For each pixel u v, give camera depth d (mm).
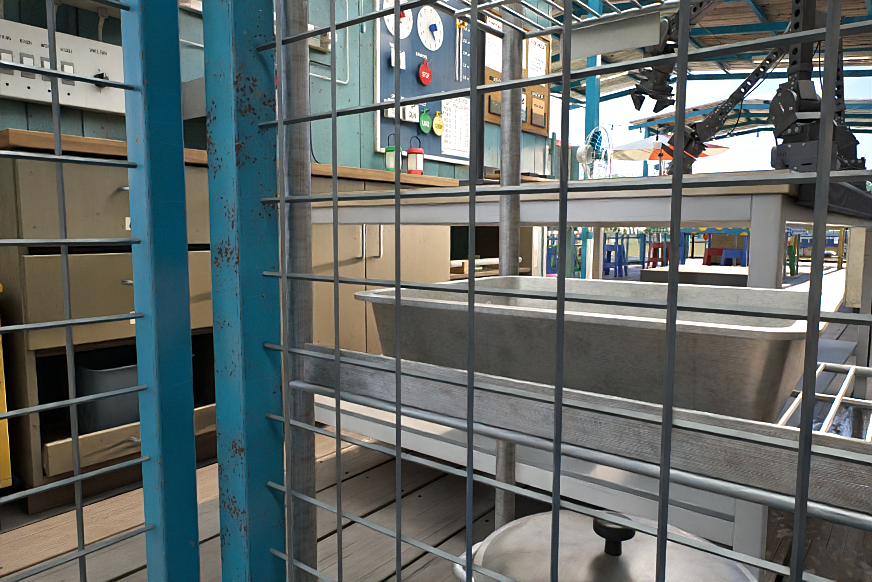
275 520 447
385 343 489
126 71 407
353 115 2574
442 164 3070
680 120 243
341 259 2030
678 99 243
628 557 503
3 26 1549
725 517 936
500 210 719
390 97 2718
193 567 447
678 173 245
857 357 2356
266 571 444
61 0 1666
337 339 377
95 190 1412
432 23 2908
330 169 1947
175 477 431
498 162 3472
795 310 228
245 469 425
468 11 613
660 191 950
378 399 423
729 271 1981
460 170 3191
